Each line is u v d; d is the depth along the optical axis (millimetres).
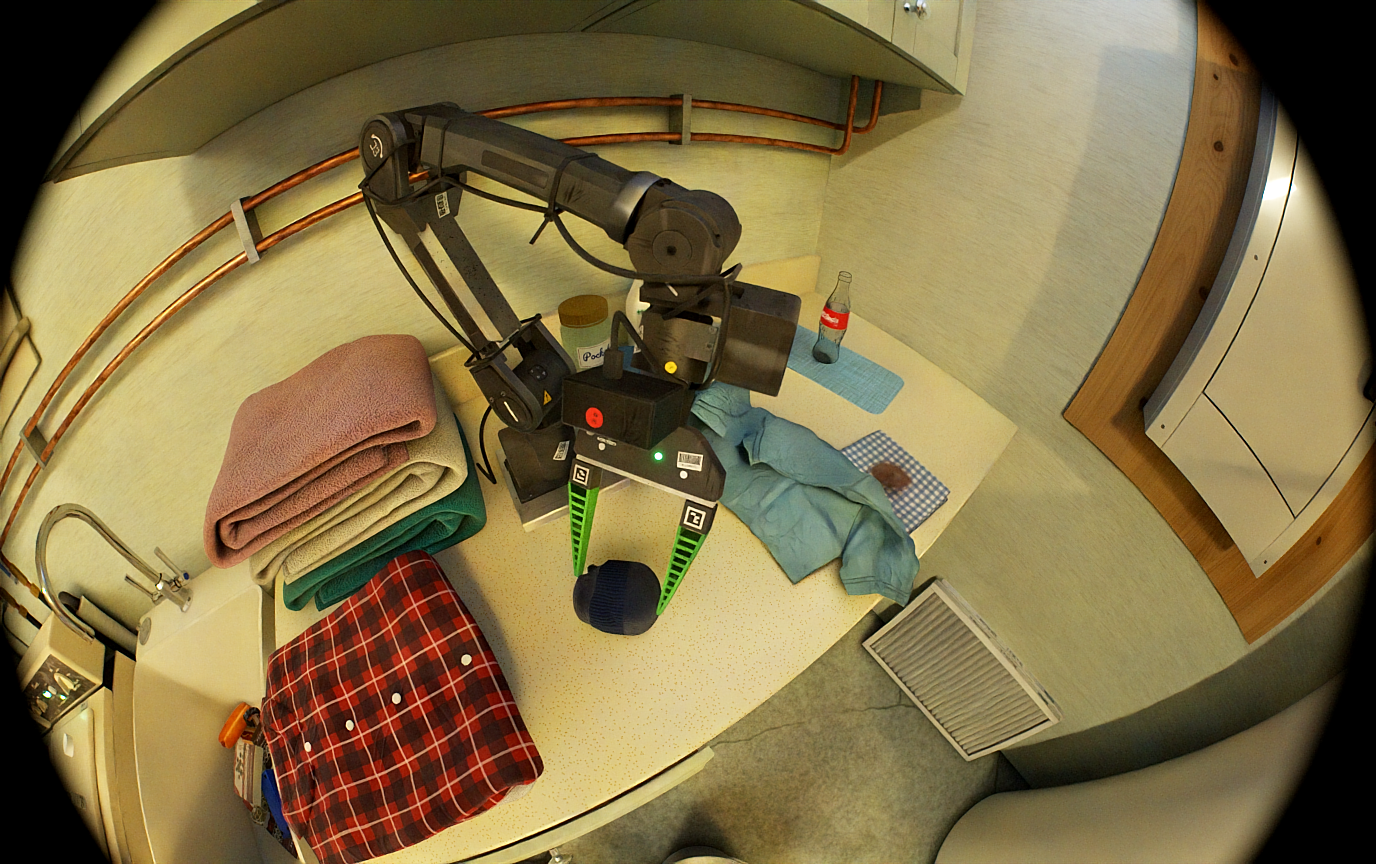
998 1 179
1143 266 270
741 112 526
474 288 307
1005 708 740
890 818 753
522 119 377
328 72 160
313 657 238
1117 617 458
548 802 243
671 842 755
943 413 607
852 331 785
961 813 709
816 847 722
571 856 276
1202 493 218
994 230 489
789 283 852
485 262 498
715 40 374
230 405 330
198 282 195
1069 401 494
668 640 357
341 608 276
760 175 647
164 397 225
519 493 445
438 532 395
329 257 340
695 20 284
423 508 368
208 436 316
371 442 289
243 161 168
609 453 319
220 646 333
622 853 724
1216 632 208
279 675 217
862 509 419
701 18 276
